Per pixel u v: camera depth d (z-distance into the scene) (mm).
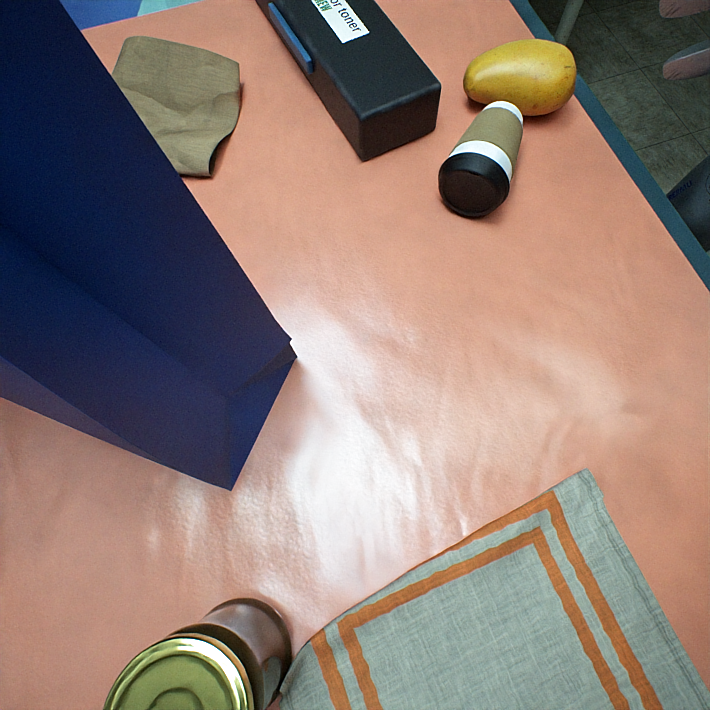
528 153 473
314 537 349
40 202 155
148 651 220
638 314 408
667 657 316
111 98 131
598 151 472
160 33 547
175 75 474
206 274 225
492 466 364
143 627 330
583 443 369
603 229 439
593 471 362
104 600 337
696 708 306
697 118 1482
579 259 428
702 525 346
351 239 441
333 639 316
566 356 395
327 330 408
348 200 457
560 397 383
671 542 343
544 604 329
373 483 362
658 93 1522
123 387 207
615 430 372
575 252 431
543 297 415
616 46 1602
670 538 344
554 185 458
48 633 330
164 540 350
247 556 345
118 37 546
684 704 307
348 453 370
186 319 245
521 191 457
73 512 359
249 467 368
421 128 468
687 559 338
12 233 161
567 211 447
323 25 461
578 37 1621
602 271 424
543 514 342
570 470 362
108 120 137
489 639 322
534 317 409
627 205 448
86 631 330
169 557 346
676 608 327
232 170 473
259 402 366
